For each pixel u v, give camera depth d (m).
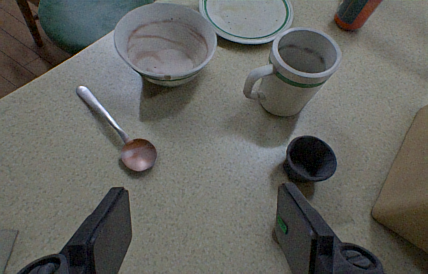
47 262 0.083
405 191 0.285
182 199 0.303
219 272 0.272
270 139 0.352
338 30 0.469
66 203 0.293
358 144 0.360
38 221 0.283
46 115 0.343
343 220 0.308
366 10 0.431
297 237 0.101
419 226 0.274
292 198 0.111
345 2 0.442
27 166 0.309
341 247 0.086
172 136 0.342
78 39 0.737
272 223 0.299
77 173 0.309
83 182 0.305
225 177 0.321
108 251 0.099
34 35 1.505
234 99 0.380
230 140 0.347
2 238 0.263
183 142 0.339
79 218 0.286
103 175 0.310
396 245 0.301
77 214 0.288
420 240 0.290
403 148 0.349
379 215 0.301
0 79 1.442
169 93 0.376
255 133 0.355
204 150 0.336
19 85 1.434
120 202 0.111
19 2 1.349
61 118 0.342
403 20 0.489
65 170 0.310
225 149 0.339
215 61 0.414
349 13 0.443
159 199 0.301
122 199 0.113
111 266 0.102
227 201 0.306
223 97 0.381
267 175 0.327
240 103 0.378
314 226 0.091
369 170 0.342
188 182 0.314
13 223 0.281
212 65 0.409
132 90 0.373
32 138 0.326
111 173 0.312
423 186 0.266
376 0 0.418
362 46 0.453
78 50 0.741
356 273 0.076
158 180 0.312
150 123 0.349
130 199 0.299
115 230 0.105
